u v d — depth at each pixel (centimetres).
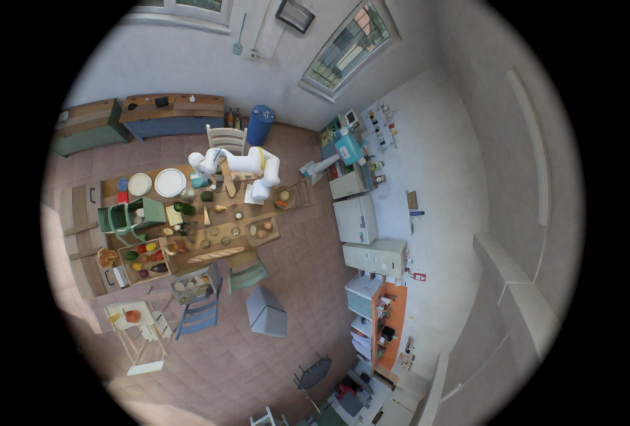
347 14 39.4
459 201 121.6
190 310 66.8
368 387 210.7
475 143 83.7
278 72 101.3
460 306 118.5
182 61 41.6
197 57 46.7
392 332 233.5
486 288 74.7
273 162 59.8
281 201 156.2
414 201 166.6
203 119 99.8
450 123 101.9
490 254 61.8
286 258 198.3
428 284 174.5
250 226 102.0
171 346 62.2
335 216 287.3
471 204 107.2
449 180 128.2
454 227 132.7
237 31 40.8
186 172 69.6
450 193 130.9
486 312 58.5
